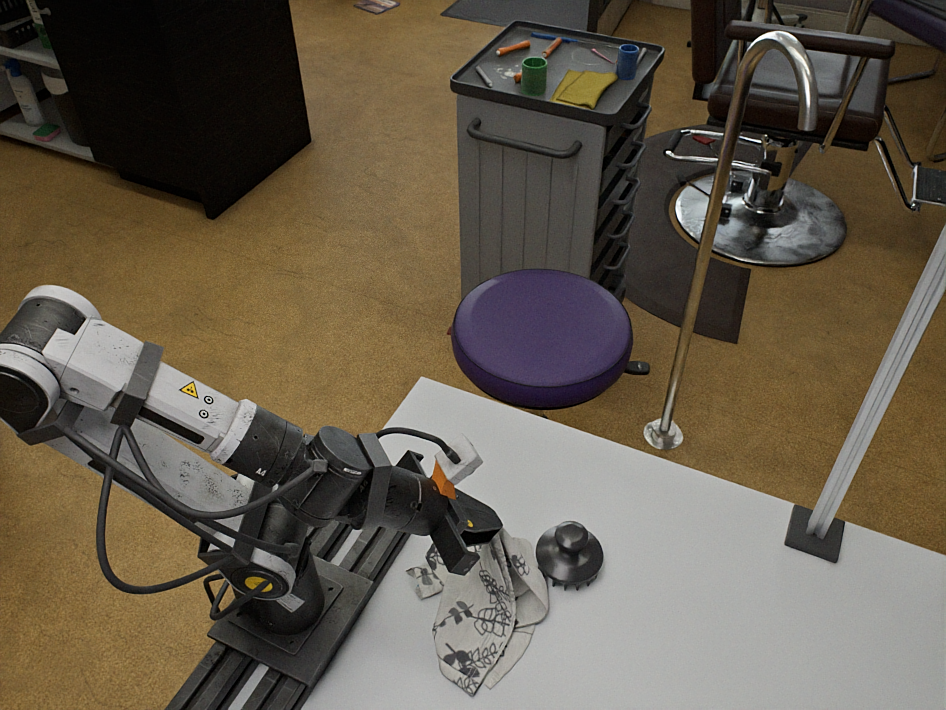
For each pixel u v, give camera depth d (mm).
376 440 759
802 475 2072
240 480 812
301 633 879
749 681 890
